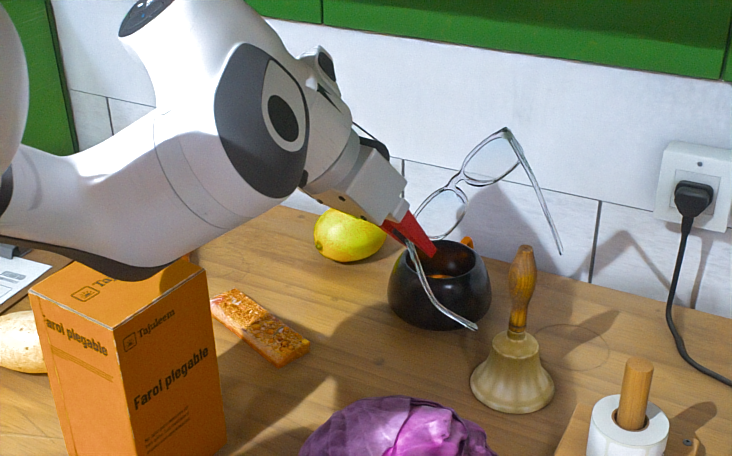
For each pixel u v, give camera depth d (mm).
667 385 844
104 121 1322
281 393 847
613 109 918
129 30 566
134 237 562
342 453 568
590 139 946
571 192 986
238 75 542
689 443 751
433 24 968
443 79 1003
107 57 1258
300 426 805
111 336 629
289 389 852
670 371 863
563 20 893
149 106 1260
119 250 568
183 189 535
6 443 794
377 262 1055
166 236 561
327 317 957
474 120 1006
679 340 897
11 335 846
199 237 568
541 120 965
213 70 544
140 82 1247
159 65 551
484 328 932
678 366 869
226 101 526
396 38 1009
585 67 913
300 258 1067
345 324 945
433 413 590
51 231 524
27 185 506
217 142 519
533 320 943
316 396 842
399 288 926
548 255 1038
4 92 361
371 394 843
